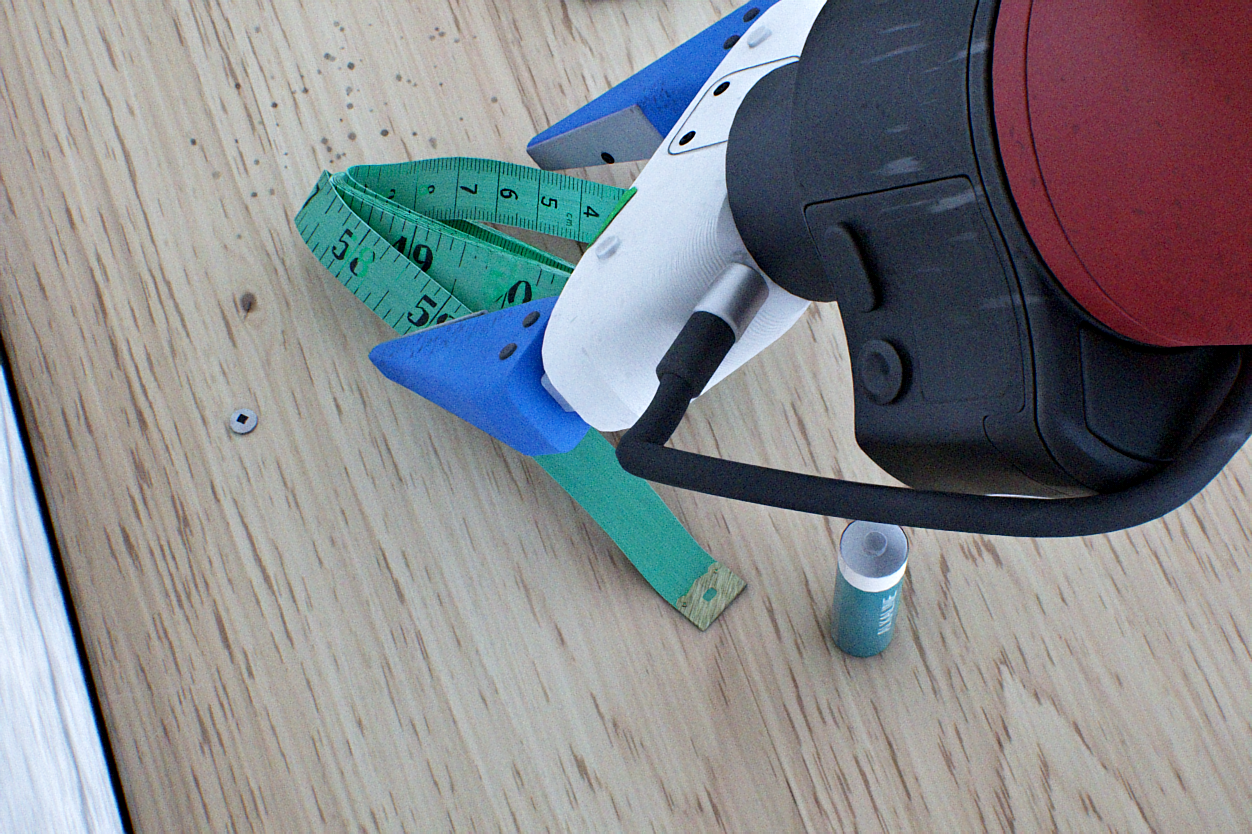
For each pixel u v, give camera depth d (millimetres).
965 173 430
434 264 596
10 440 591
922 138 436
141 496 602
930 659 579
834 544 592
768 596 587
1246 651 578
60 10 664
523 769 570
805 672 579
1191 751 568
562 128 616
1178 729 571
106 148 645
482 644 584
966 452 450
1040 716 573
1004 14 424
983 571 589
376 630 586
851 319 467
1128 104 397
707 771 569
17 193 640
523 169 616
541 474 602
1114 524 444
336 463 605
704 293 500
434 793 568
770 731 573
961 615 584
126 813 584
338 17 661
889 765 569
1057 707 574
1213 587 585
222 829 566
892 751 570
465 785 569
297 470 604
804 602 586
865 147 448
